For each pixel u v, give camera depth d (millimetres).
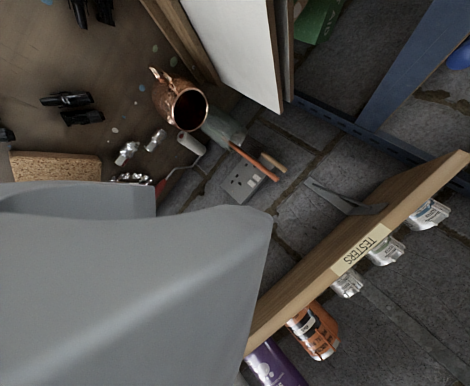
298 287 244
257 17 145
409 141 317
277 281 382
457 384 253
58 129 246
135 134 335
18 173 226
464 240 271
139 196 95
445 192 288
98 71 234
